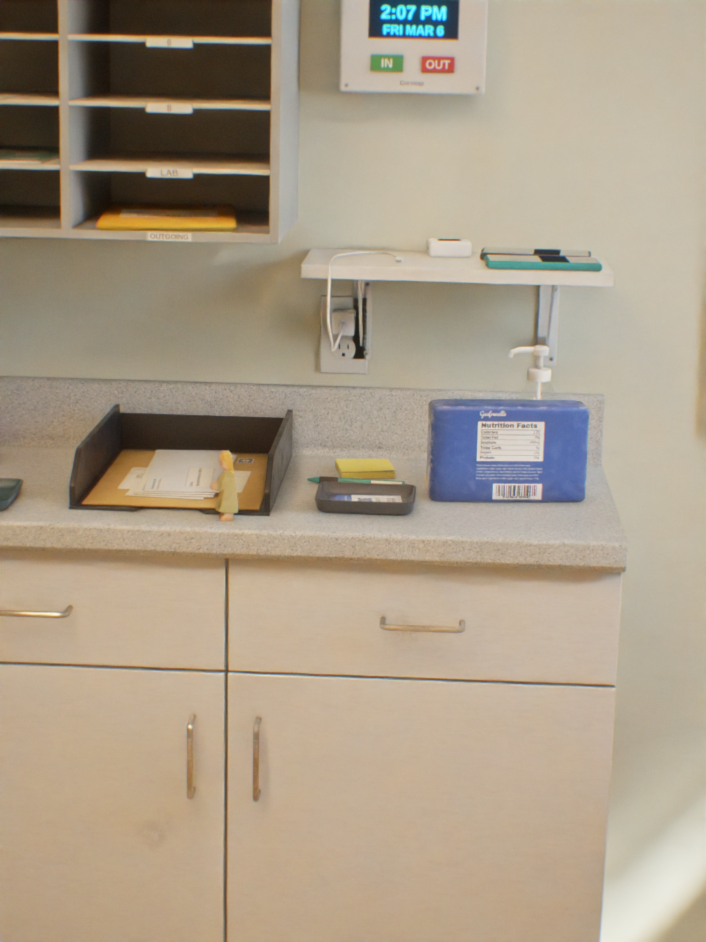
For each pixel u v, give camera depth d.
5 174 2.676
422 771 2.407
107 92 2.619
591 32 2.595
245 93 2.632
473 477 2.469
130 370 2.741
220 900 2.464
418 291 2.692
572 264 2.490
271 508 2.412
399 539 2.310
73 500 2.400
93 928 2.483
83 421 2.740
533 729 2.385
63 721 2.417
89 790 2.437
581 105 2.619
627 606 2.785
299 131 2.647
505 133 2.633
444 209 2.662
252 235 2.384
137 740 2.417
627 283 2.673
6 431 2.749
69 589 2.374
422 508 2.443
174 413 2.730
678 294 2.673
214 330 2.720
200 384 2.721
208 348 2.727
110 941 2.487
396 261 2.538
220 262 2.697
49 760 2.430
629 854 2.877
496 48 2.606
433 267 2.502
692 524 2.751
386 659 2.374
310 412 2.719
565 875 2.430
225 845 2.467
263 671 2.387
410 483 2.574
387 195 2.662
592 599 2.341
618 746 2.837
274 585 2.359
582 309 2.685
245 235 2.384
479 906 2.447
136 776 2.429
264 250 2.689
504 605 2.349
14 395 2.736
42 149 2.590
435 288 2.689
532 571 2.337
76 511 2.391
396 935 2.463
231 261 2.696
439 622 2.359
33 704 2.413
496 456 2.464
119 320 2.724
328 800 2.423
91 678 2.401
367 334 2.705
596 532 2.345
